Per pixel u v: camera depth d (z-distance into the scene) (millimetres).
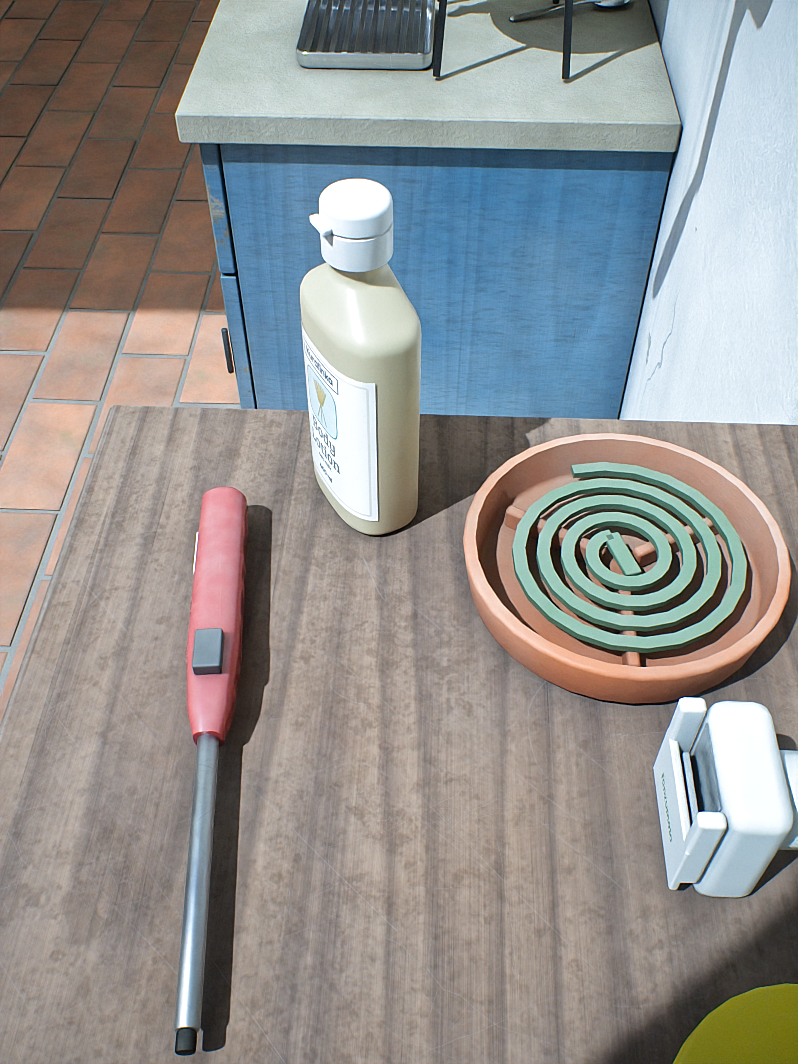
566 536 485
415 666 464
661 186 965
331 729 443
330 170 968
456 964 378
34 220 2324
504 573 490
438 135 927
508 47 1008
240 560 478
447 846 408
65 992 372
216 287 2152
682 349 891
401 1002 369
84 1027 364
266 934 385
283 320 1102
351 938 384
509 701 452
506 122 915
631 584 466
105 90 2740
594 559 476
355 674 461
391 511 502
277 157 961
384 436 462
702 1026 310
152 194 2394
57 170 2467
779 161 648
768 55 677
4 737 441
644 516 514
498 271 1043
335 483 504
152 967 377
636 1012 366
